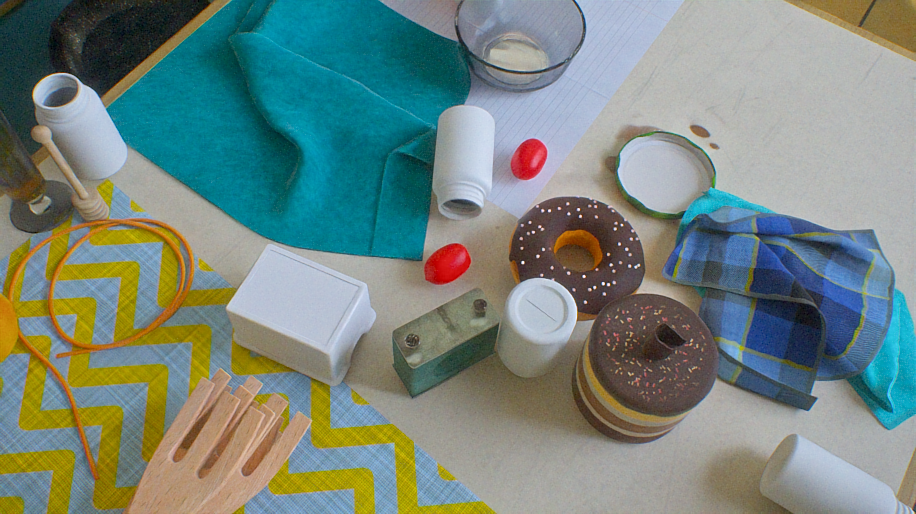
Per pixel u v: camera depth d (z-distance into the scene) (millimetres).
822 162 676
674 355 505
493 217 639
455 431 553
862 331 573
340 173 651
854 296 596
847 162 677
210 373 566
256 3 724
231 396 507
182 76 695
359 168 648
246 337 562
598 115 693
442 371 558
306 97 673
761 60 730
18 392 554
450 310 528
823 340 562
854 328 572
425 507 526
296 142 638
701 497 537
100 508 519
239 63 686
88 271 601
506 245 626
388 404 561
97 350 569
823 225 645
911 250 637
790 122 696
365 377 570
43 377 560
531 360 524
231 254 614
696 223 617
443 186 608
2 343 529
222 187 641
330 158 654
